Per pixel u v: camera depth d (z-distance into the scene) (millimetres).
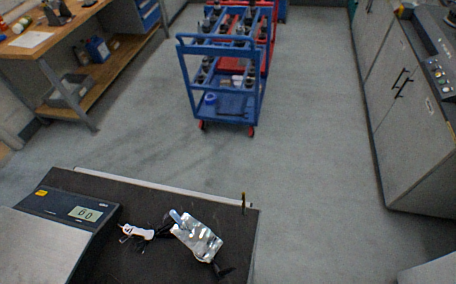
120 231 606
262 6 1751
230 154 1954
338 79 2462
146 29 2788
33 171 1997
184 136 2119
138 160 1987
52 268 475
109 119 2340
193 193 721
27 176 1968
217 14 1751
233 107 2055
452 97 1045
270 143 1994
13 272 472
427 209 1369
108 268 551
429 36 1336
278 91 2410
